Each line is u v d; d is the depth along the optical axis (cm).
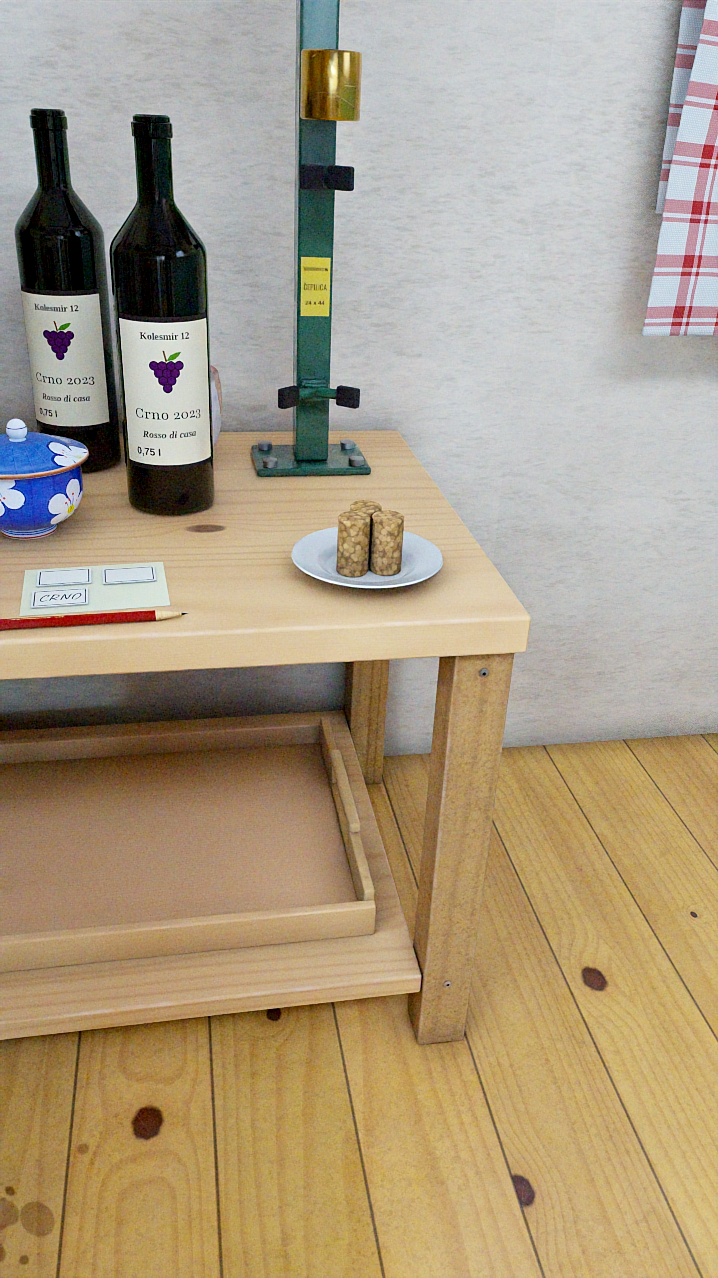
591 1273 72.5
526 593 121.9
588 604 124.3
